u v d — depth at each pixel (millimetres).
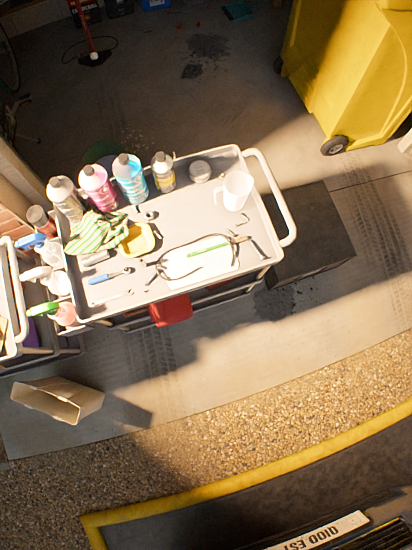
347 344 1779
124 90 2164
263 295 1839
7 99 2167
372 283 1860
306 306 1827
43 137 2074
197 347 1773
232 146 1115
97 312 1012
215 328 1796
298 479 1603
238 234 1073
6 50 1865
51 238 1154
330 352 1769
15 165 1079
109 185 958
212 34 2314
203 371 1744
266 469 1590
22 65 2254
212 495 1550
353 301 1835
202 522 1546
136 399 1705
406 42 1113
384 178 2025
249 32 2328
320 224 1653
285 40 1848
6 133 1755
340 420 1682
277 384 1729
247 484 1563
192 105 2131
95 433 1657
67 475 1600
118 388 1717
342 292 1846
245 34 2321
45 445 1632
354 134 1902
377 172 2034
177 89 2165
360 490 1579
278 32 2337
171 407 1698
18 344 970
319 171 2023
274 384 1729
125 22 2357
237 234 1073
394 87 1474
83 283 1032
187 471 1623
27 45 2315
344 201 1978
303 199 1684
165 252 1046
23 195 1241
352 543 1088
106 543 1501
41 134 2081
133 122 2096
